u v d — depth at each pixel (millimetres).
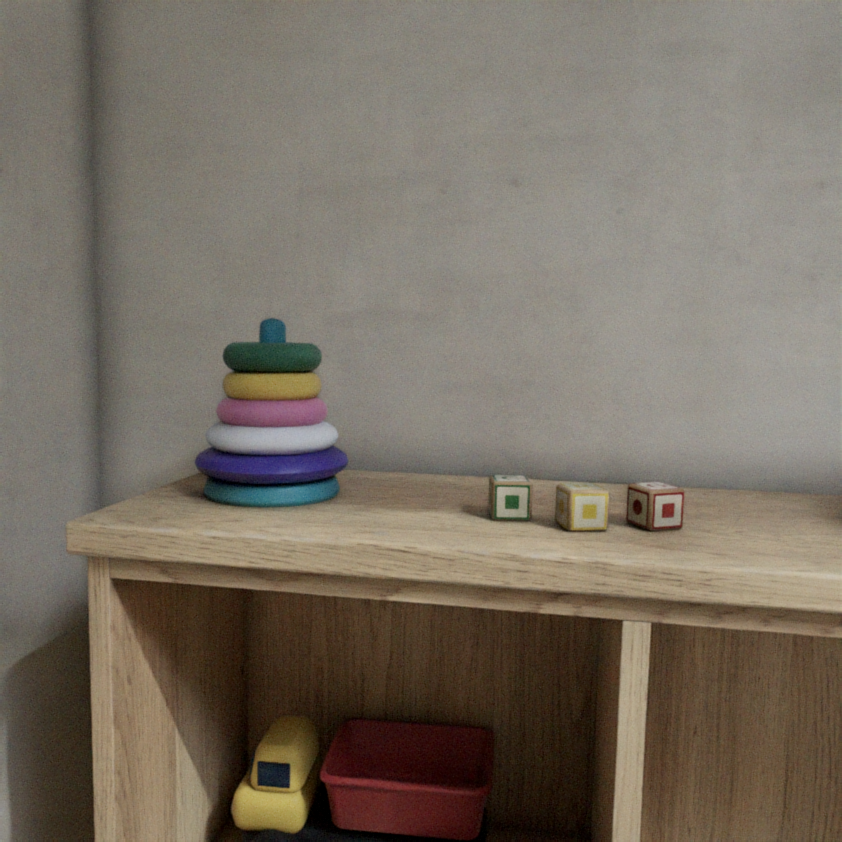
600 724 775
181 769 780
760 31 785
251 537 602
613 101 817
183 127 907
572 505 622
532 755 883
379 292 884
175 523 631
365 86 863
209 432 720
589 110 822
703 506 732
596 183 828
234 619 895
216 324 924
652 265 826
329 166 880
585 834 881
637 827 581
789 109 787
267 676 934
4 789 824
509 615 872
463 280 865
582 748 871
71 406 911
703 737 845
